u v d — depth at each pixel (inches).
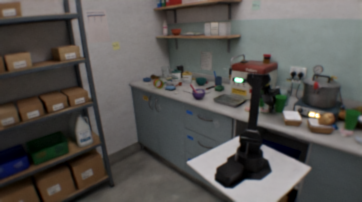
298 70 60.17
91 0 70.91
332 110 45.15
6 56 47.83
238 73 62.04
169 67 103.70
